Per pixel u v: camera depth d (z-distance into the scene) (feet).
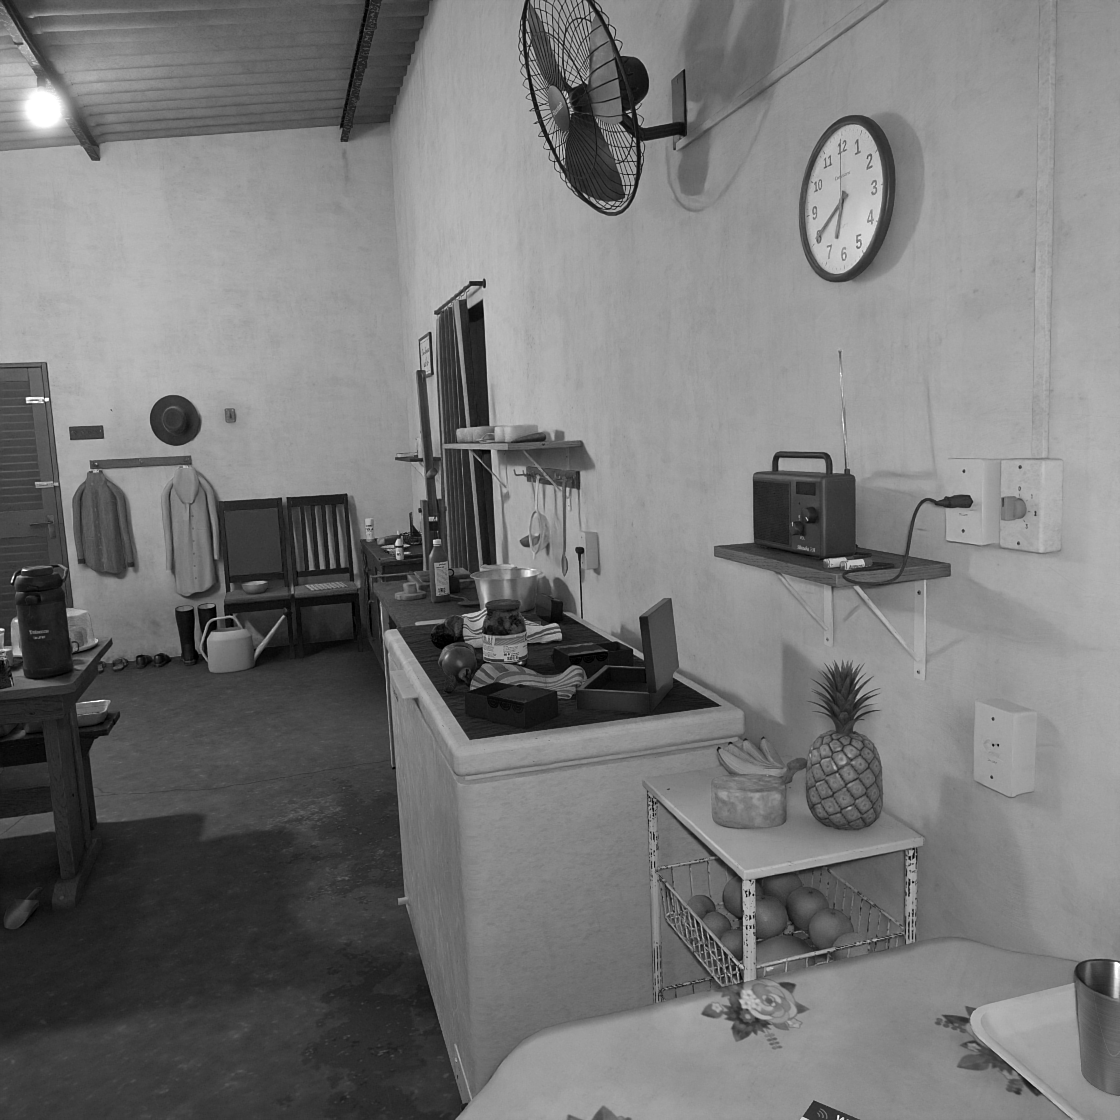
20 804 10.471
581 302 9.707
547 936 5.861
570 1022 3.485
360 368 22.546
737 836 4.815
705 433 7.151
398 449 23.021
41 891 10.260
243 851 11.296
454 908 6.159
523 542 11.614
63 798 10.187
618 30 8.171
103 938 9.394
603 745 5.820
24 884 10.647
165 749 15.264
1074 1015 3.433
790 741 6.274
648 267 7.952
